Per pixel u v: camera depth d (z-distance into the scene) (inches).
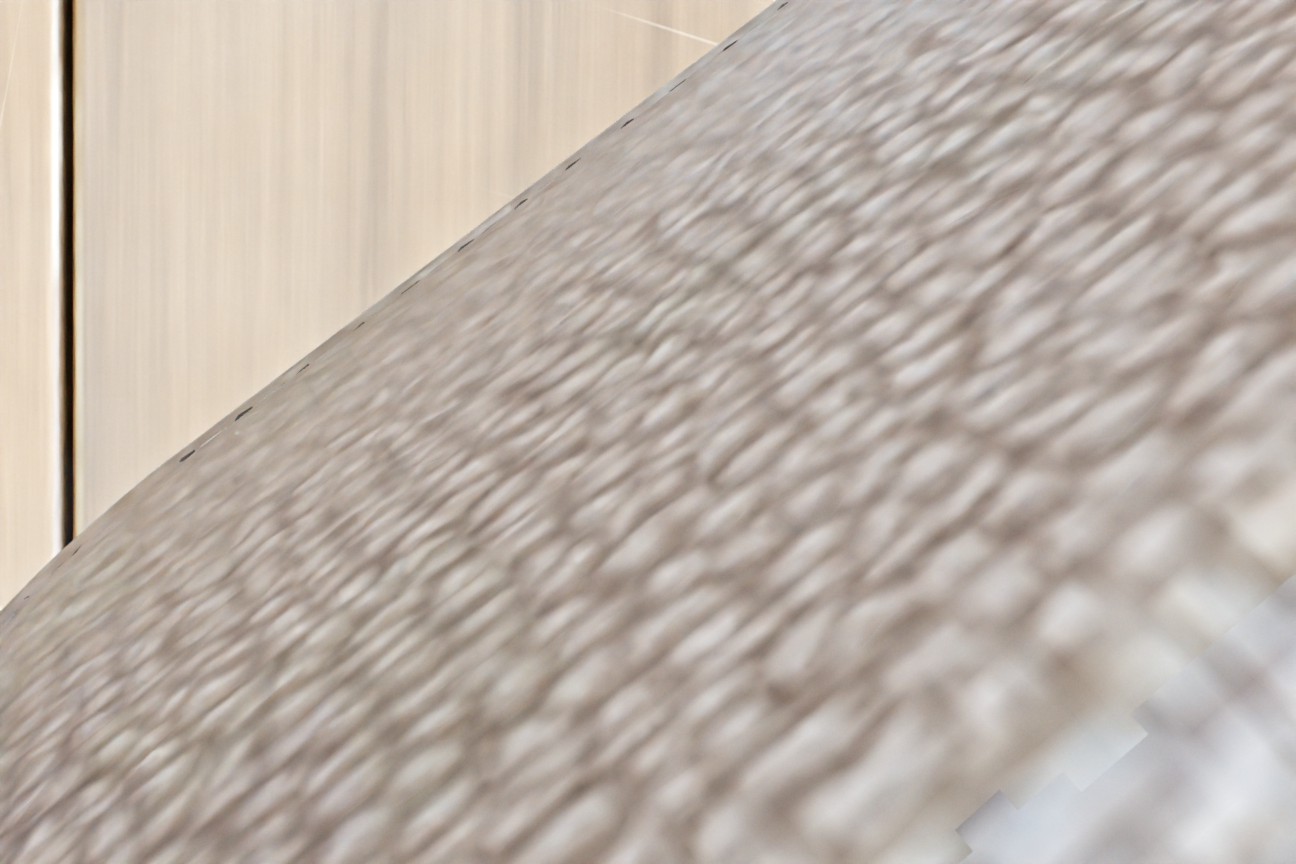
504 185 13.11
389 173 12.97
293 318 12.92
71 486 13.01
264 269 12.87
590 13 13.14
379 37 12.90
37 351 12.64
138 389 12.78
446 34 12.97
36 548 12.73
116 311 12.72
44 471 12.70
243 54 12.75
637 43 13.21
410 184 13.00
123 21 12.60
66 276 12.75
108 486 12.78
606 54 13.18
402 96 12.95
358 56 12.88
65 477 12.81
